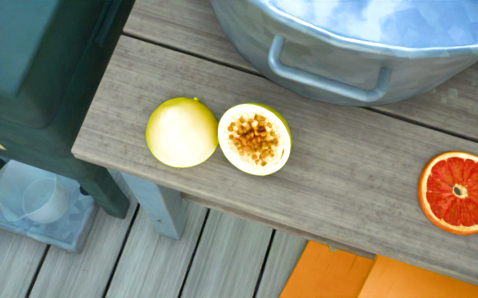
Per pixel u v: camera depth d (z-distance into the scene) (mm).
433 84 564
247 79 622
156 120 574
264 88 619
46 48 568
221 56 629
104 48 729
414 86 543
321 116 612
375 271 707
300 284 1157
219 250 1184
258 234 1196
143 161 591
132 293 1153
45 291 1148
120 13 748
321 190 588
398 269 709
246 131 574
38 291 1148
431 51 421
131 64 623
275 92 618
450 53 422
